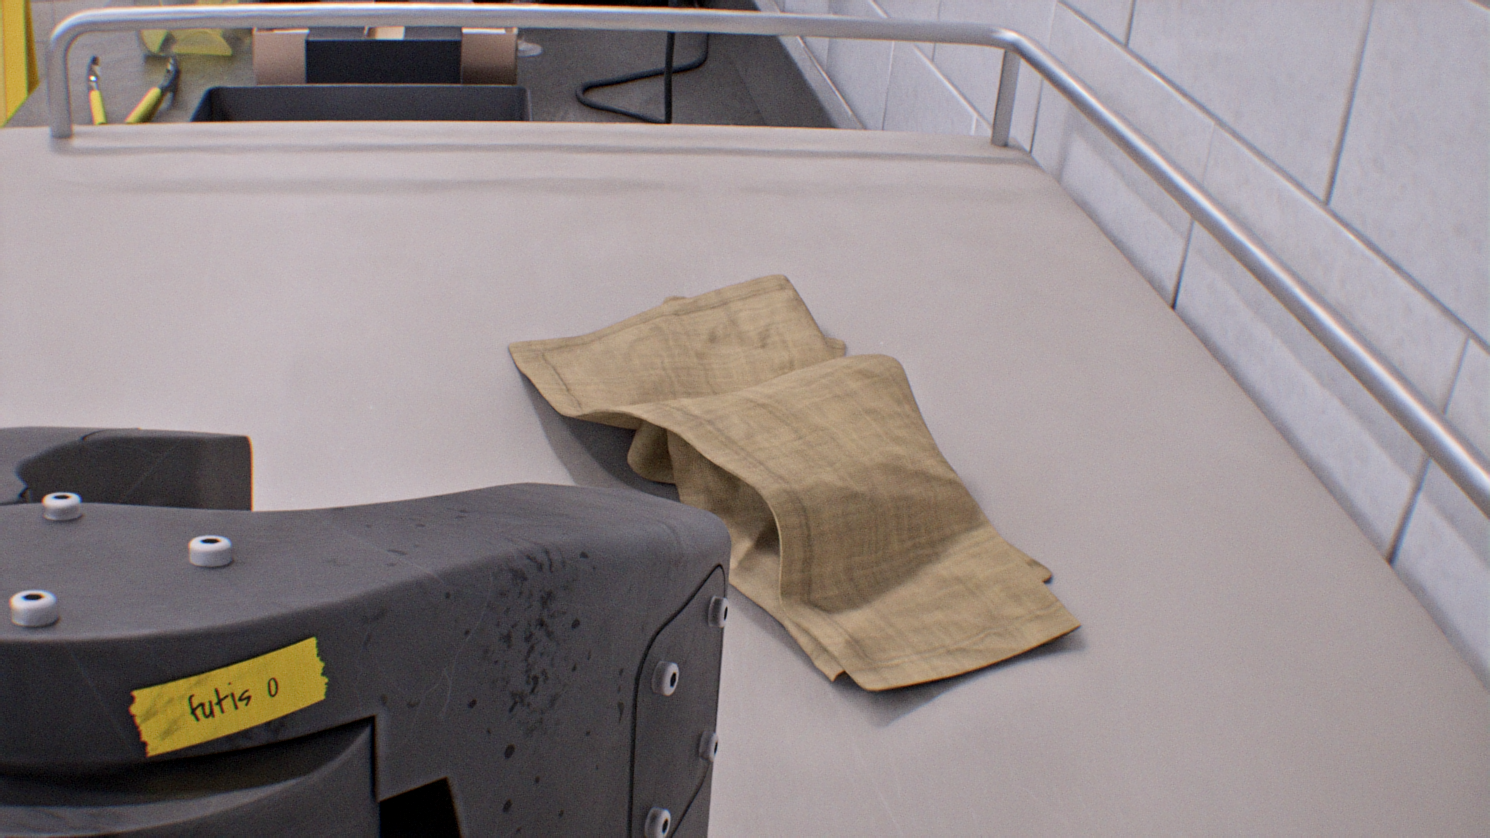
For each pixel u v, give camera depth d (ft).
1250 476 1.675
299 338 1.789
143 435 0.659
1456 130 1.498
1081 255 2.203
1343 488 1.748
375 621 0.455
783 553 1.347
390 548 0.500
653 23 2.409
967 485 1.613
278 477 1.522
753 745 1.231
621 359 1.725
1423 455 1.582
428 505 0.558
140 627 0.408
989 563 1.442
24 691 0.393
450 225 2.117
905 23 2.476
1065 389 1.825
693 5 5.798
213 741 0.421
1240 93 1.984
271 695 0.429
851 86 4.090
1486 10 1.428
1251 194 1.966
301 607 0.438
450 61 3.878
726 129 2.563
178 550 0.477
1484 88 1.441
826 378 1.517
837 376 1.521
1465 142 1.483
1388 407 1.439
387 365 1.747
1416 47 1.563
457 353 1.785
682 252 2.092
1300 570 1.512
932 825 1.162
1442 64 1.515
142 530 0.494
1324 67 1.764
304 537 0.503
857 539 1.407
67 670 0.396
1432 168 1.548
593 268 2.024
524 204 2.204
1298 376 1.855
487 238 2.086
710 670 0.684
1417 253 1.585
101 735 0.403
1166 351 1.942
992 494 1.601
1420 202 1.575
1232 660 1.371
